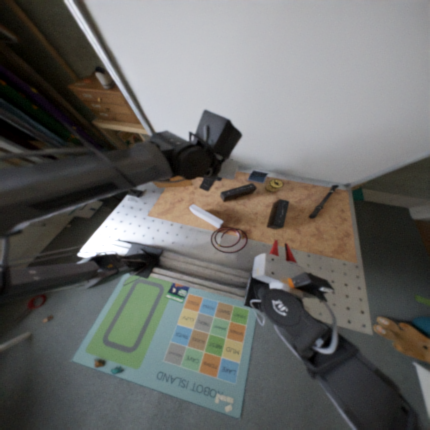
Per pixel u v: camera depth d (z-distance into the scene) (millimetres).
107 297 992
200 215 463
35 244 1092
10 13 583
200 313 948
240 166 663
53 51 652
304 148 470
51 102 772
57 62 739
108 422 723
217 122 146
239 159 611
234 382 793
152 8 245
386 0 190
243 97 355
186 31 263
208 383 790
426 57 229
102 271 253
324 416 738
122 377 799
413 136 354
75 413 737
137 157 115
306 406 755
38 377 799
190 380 795
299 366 829
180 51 294
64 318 932
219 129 148
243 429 716
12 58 577
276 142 473
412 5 189
